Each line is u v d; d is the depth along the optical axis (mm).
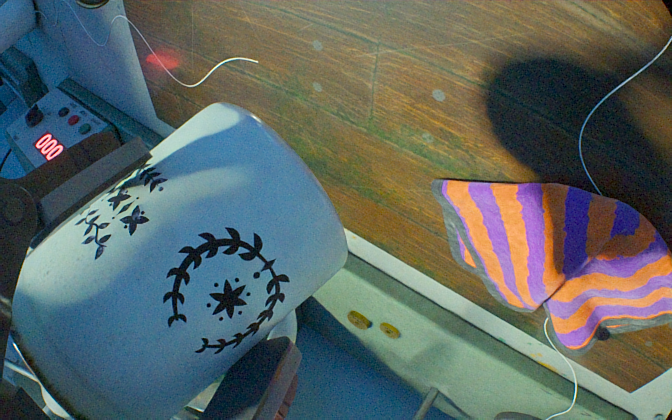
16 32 475
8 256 60
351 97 261
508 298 295
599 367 281
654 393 250
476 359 352
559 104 177
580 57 154
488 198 233
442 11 183
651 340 223
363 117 267
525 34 164
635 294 192
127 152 94
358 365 592
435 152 250
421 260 338
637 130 155
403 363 462
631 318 220
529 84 181
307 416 546
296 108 302
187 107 401
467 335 350
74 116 510
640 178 168
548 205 208
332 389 570
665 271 171
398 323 395
